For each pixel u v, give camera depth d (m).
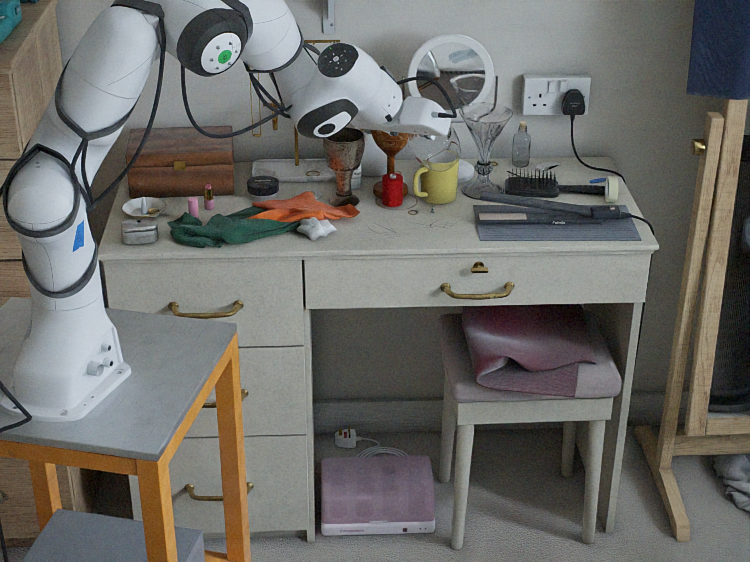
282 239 2.375
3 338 2.073
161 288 2.368
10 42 2.206
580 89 2.650
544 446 3.044
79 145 1.737
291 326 2.425
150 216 2.429
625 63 2.658
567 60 2.648
